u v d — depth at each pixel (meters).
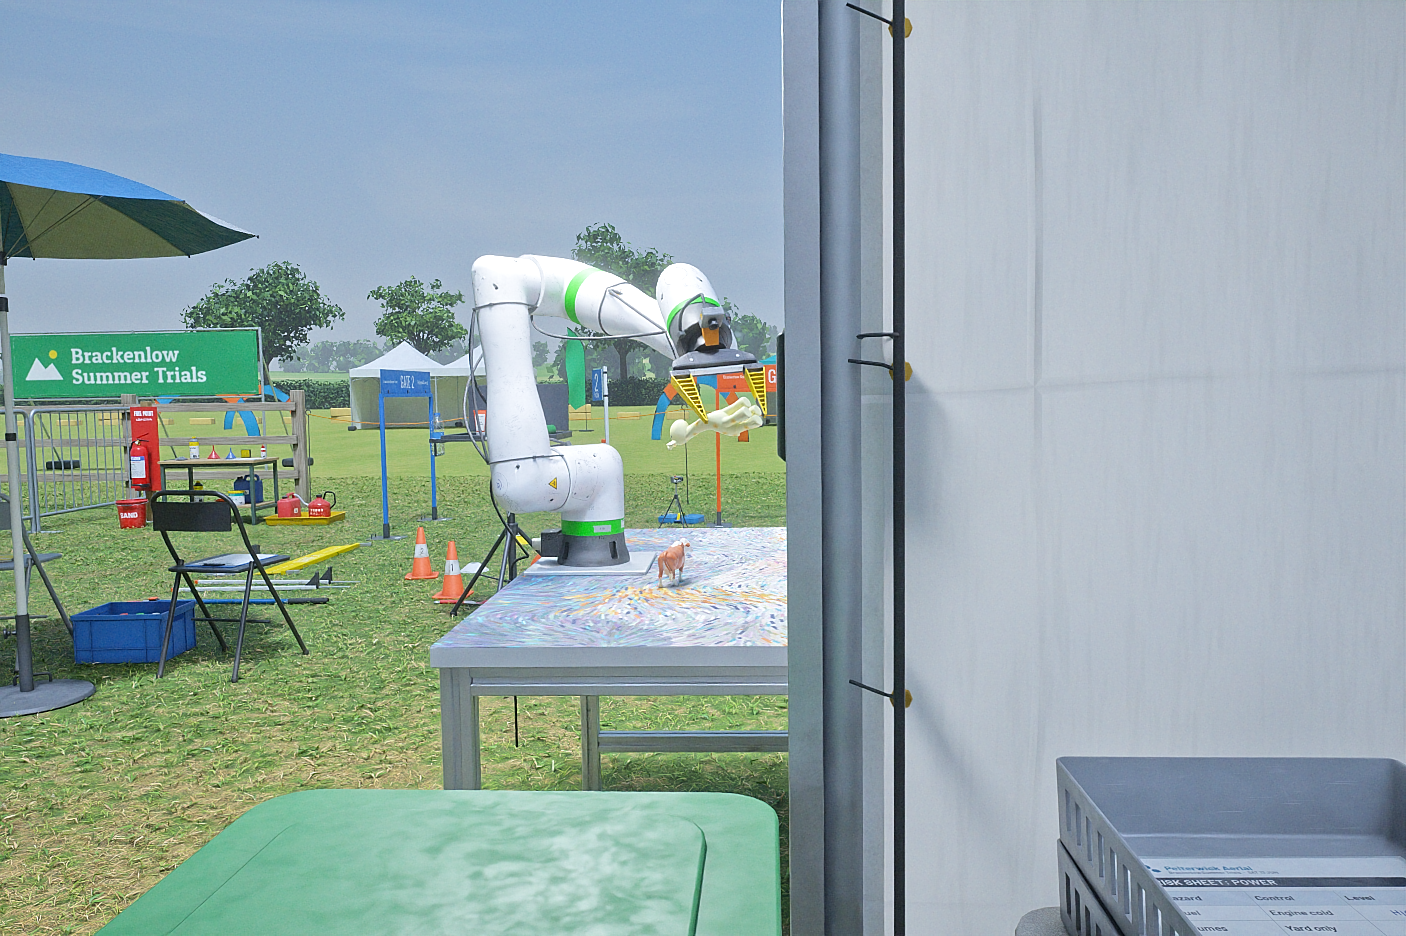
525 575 2.060
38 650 4.700
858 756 0.899
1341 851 0.744
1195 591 0.876
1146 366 0.865
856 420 0.876
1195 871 0.711
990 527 0.881
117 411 10.636
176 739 3.437
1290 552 0.869
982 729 0.895
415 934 0.624
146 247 4.556
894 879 0.878
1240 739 0.883
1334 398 0.857
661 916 0.641
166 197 3.494
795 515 0.870
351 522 9.268
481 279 1.998
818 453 0.865
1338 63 0.836
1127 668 0.884
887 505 0.885
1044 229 0.861
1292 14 0.836
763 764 3.125
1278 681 0.878
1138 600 0.879
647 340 1.975
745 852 0.741
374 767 3.123
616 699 3.813
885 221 0.867
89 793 2.974
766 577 2.007
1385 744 0.876
